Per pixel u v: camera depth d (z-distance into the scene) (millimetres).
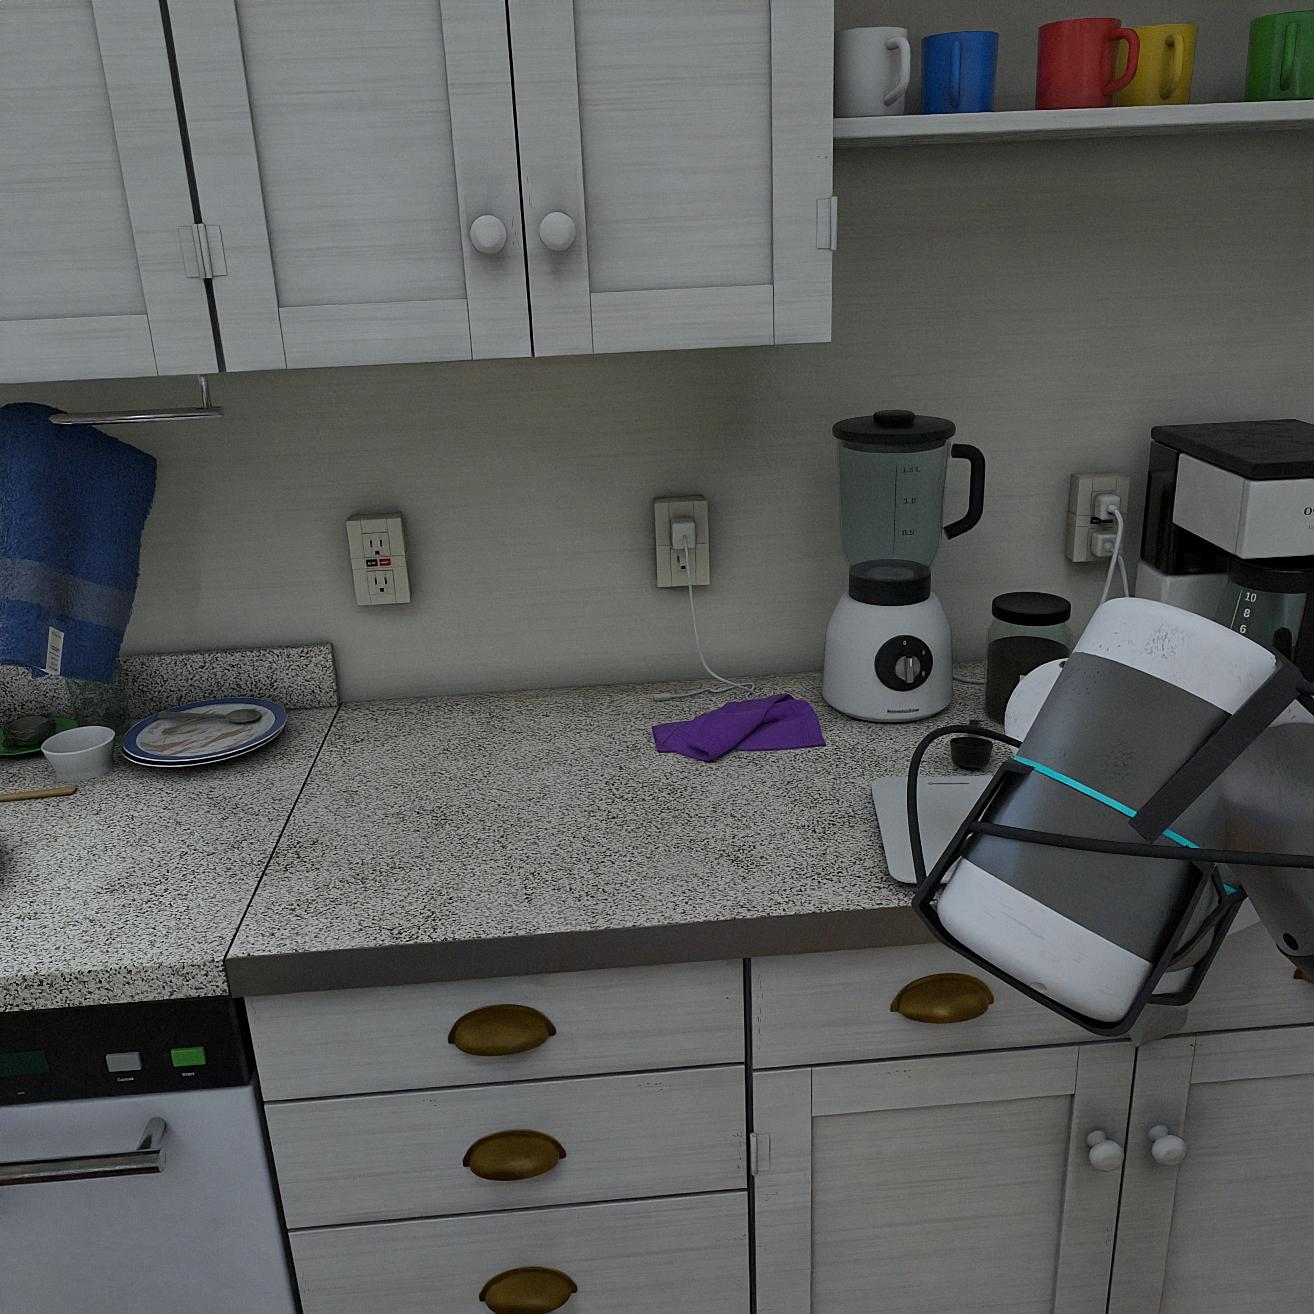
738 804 1338
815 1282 1318
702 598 1664
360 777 1443
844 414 1593
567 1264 1273
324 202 1169
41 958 1108
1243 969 1209
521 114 1149
